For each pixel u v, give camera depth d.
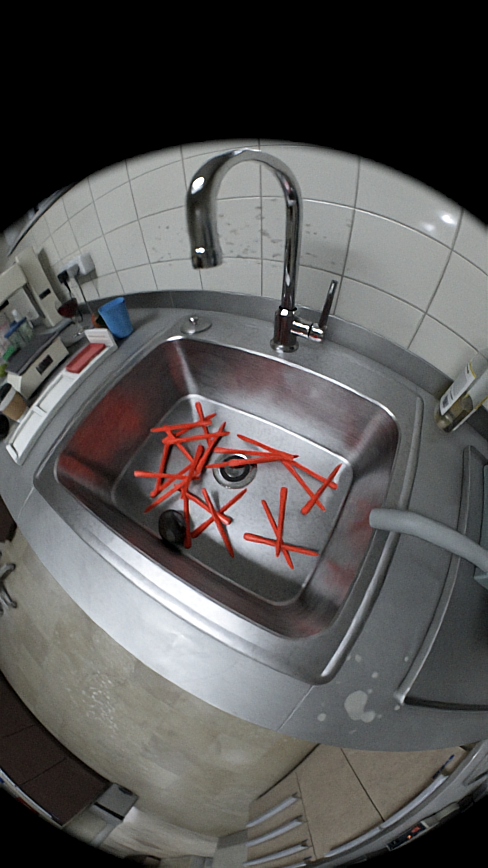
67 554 0.256
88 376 0.362
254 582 0.406
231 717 0.885
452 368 0.247
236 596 0.319
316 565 0.407
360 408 0.340
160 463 0.480
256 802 0.544
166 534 0.402
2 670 0.830
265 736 0.839
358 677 0.205
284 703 0.201
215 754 0.795
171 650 0.223
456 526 0.251
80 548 0.258
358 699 0.195
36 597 1.068
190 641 0.226
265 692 0.206
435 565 0.238
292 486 0.456
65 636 1.002
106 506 0.394
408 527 0.213
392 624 0.222
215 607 0.235
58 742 0.665
